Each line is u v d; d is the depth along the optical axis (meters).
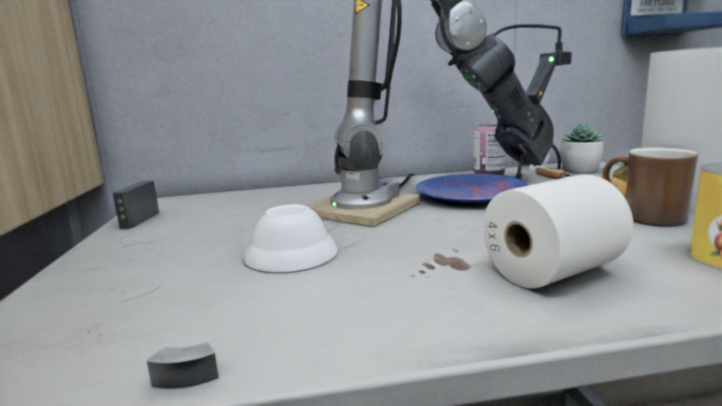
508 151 0.869
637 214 0.620
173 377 0.326
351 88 0.707
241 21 0.909
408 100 0.998
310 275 0.513
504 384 0.340
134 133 0.927
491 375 0.336
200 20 0.897
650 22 0.957
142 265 0.572
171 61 0.906
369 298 0.450
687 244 0.541
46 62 0.748
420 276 0.494
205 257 0.588
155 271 0.550
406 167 1.033
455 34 0.696
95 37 0.876
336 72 0.960
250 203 0.854
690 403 1.297
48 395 0.330
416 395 0.330
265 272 0.529
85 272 0.560
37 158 0.697
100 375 0.350
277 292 0.475
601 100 1.068
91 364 0.365
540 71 0.816
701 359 0.364
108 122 0.915
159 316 0.438
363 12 0.678
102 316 0.444
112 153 0.930
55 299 0.488
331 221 0.712
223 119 0.947
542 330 0.377
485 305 0.424
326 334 0.390
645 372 0.358
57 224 0.853
